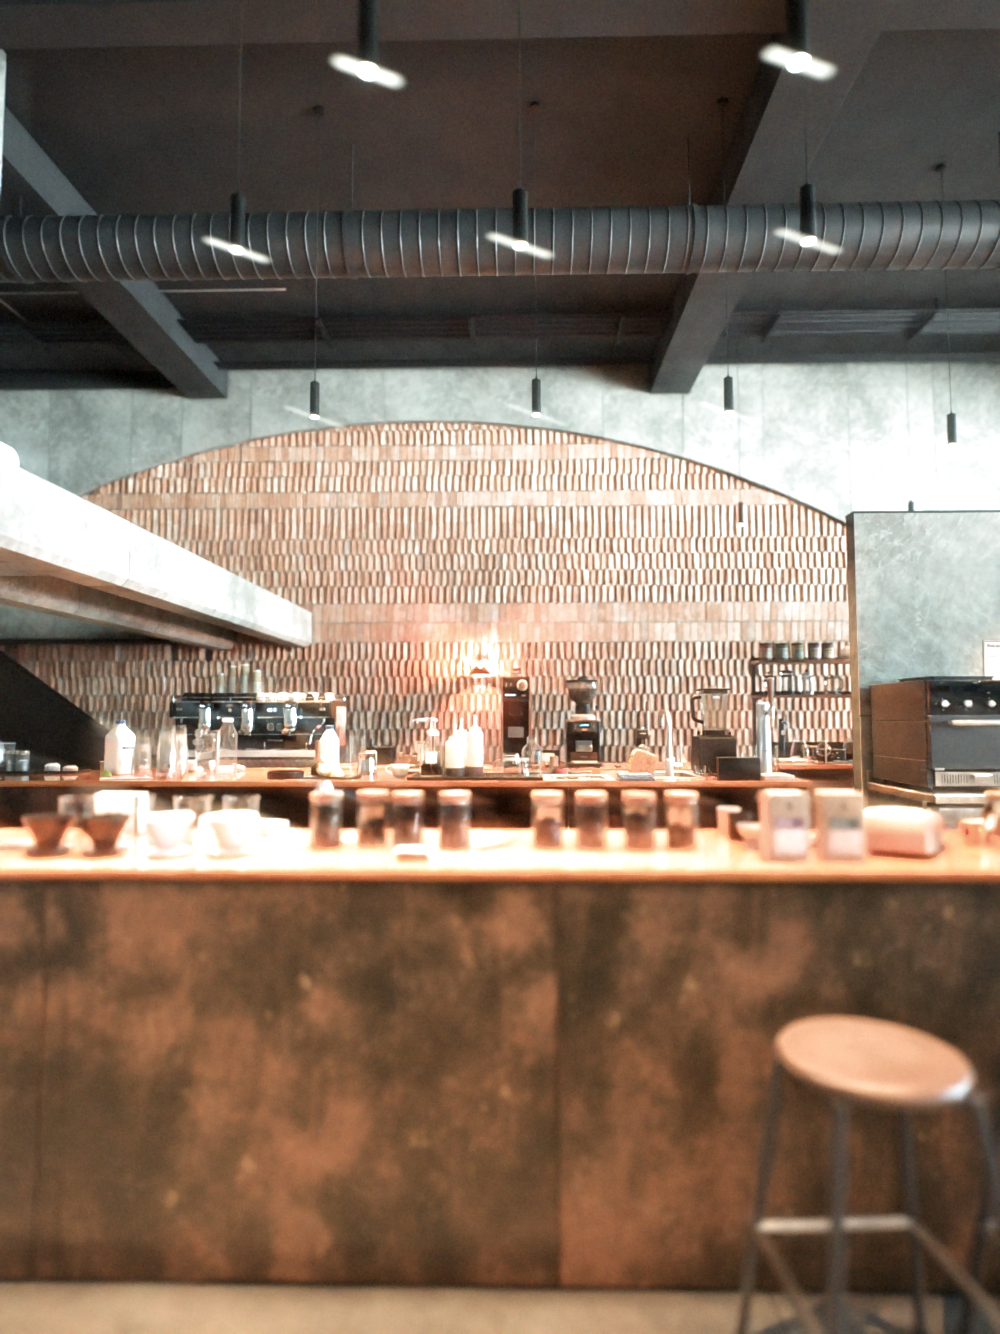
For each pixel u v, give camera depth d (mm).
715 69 4436
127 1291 1646
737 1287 1637
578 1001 1681
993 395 8067
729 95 4622
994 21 3912
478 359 7827
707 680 8017
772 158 4707
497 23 3919
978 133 4927
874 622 3955
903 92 4601
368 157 5130
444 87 4560
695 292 6196
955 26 3940
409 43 4261
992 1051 1655
